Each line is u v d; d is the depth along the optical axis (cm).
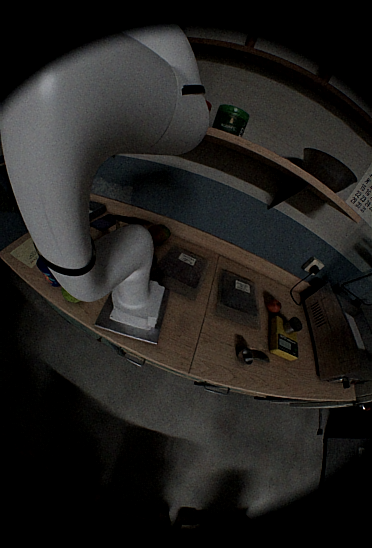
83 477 33.6
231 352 41.7
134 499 31.6
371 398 27.4
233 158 44.0
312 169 26.9
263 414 89.9
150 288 39.5
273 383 36.6
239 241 68.4
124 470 46.0
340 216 40.9
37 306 100.6
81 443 50.3
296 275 69.2
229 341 44.1
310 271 60.8
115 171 60.0
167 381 98.0
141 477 45.0
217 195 56.5
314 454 57.6
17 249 42.0
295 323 43.8
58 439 45.7
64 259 8.7
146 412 78.7
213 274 63.6
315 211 45.0
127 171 58.8
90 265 11.0
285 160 25.2
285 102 23.7
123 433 64.4
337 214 41.1
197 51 17.0
